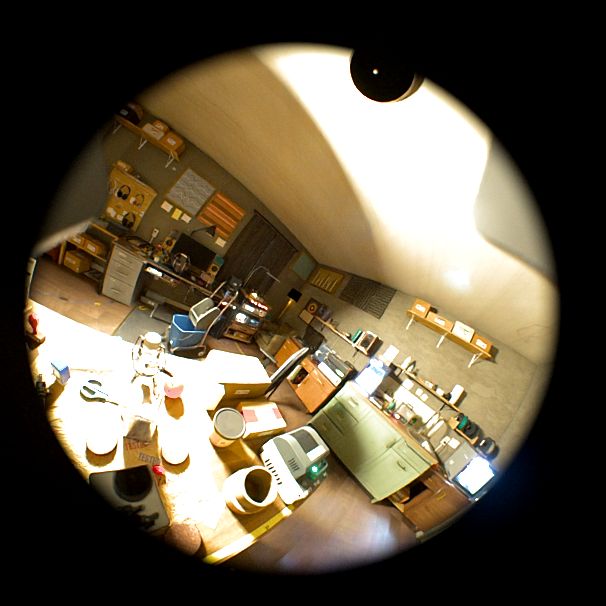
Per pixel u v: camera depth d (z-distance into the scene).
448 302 1.127
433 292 1.242
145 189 0.932
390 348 1.668
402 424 0.947
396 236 1.046
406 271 1.365
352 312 2.296
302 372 2.103
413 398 1.198
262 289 2.735
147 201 1.032
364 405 1.178
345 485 0.751
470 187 0.258
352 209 1.126
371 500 0.584
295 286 3.282
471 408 0.659
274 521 0.112
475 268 0.572
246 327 2.369
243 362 0.528
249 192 1.798
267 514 0.125
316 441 0.291
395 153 0.418
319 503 0.528
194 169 1.184
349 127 0.410
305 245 2.798
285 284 3.096
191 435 0.225
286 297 3.282
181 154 0.957
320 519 0.388
